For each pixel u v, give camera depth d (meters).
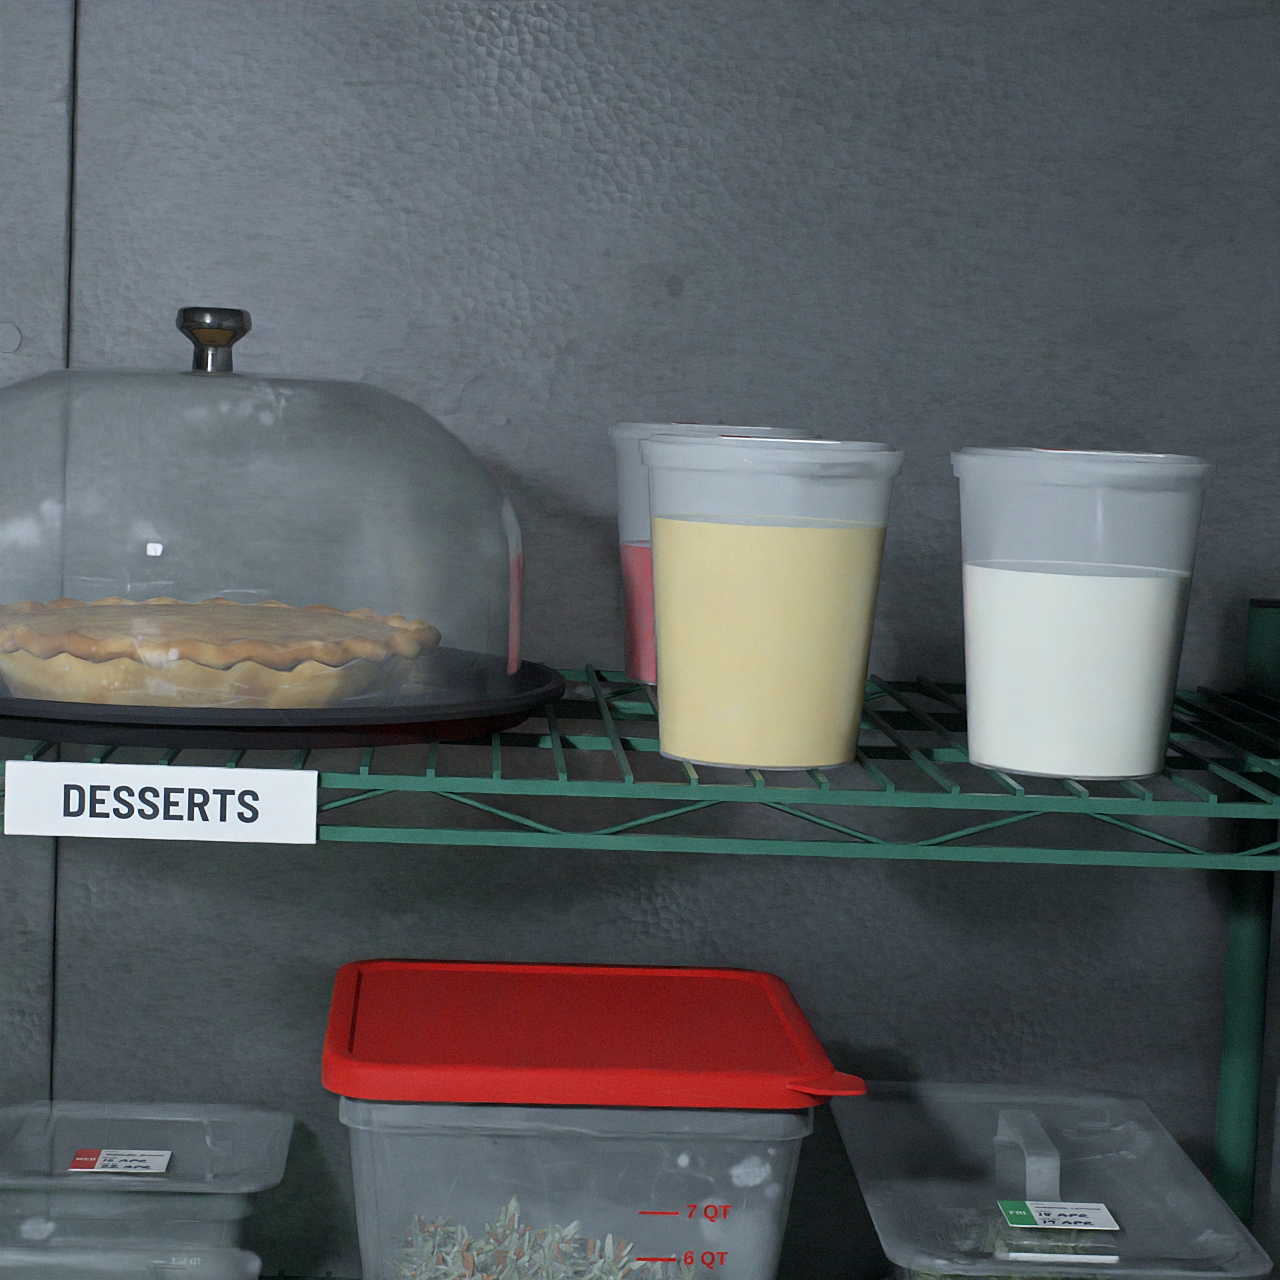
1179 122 1.648
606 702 1.486
